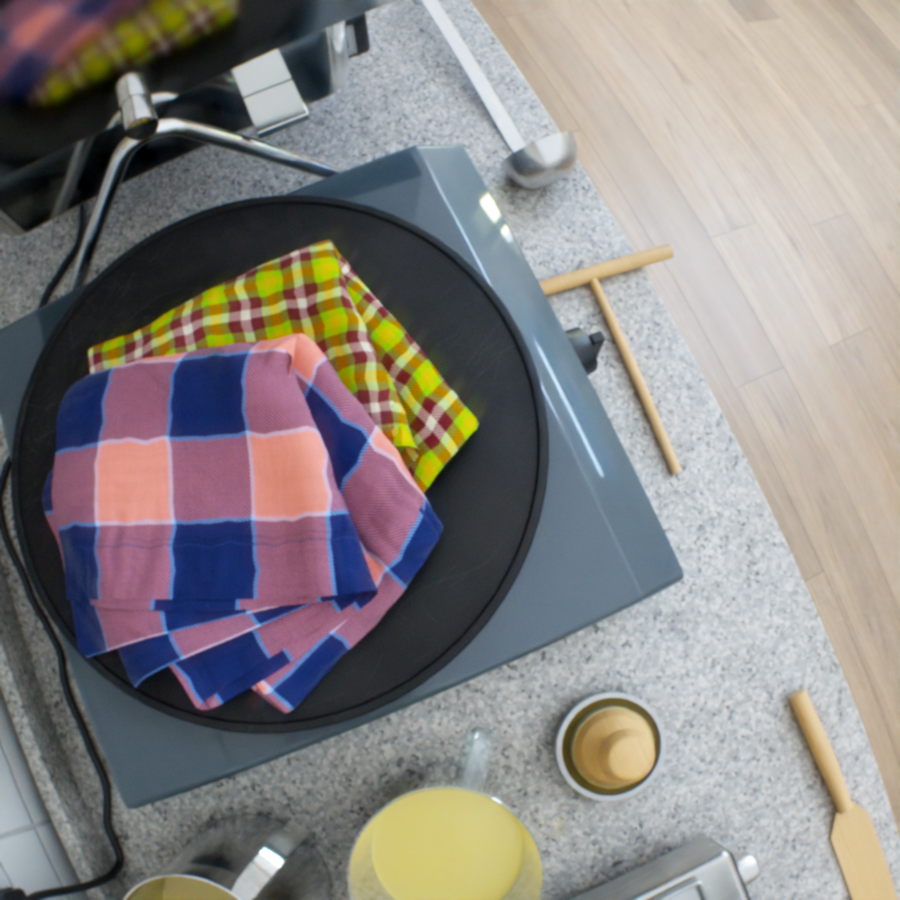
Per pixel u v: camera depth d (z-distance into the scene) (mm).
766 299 1650
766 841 568
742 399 1596
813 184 1724
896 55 1857
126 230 698
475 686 602
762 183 1722
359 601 451
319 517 438
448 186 571
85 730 586
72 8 352
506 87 731
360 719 481
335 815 579
